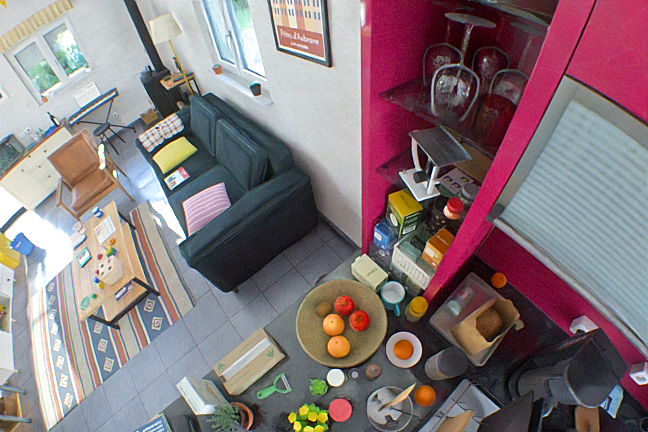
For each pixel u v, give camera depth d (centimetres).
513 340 88.7
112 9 213.7
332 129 132.5
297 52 107.6
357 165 137.3
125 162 298.5
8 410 106.6
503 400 77.8
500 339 85.7
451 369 66.8
